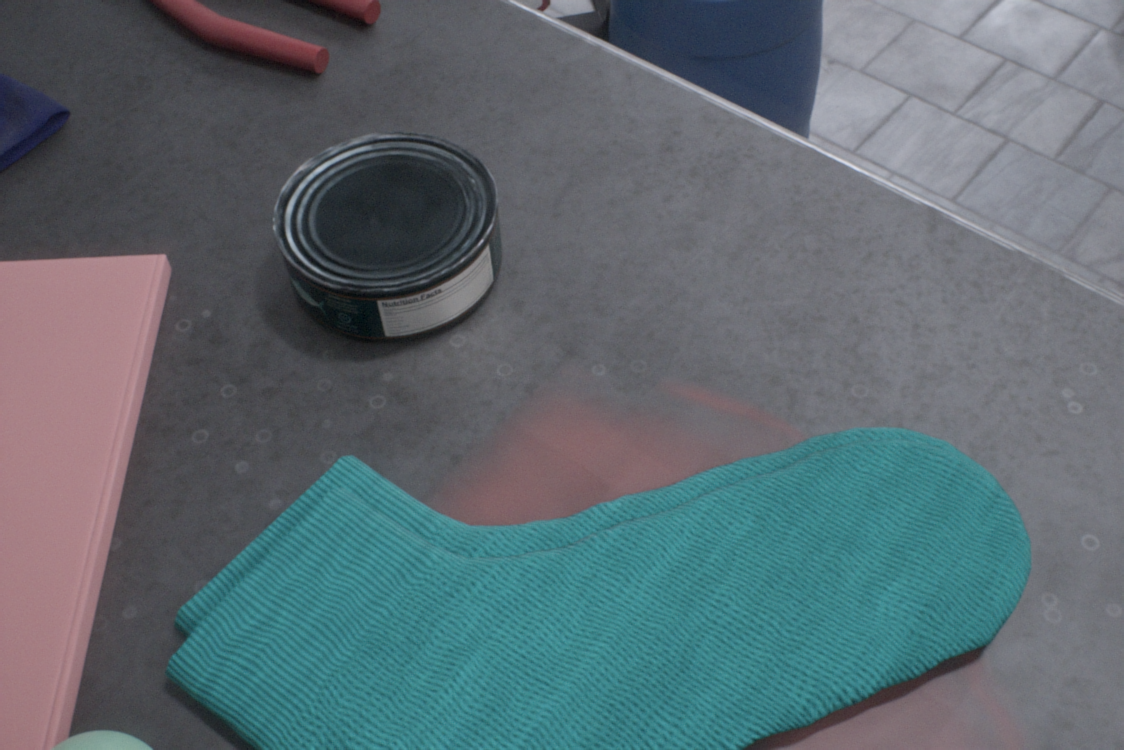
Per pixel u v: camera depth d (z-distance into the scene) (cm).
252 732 40.3
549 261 52.9
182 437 48.5
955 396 47.9
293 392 49.5
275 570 43.2
